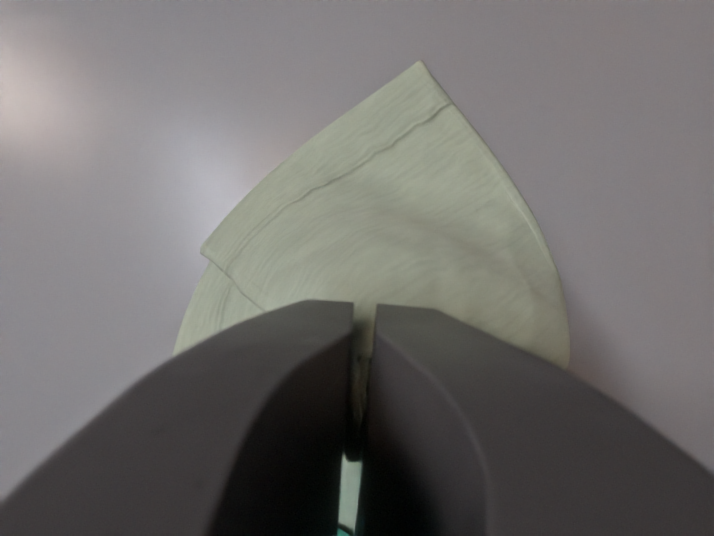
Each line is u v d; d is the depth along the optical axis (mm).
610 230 179
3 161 185
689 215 178
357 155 176
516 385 51
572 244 180
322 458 68
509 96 177
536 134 178
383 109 175
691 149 177
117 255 186
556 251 181
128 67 181
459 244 144
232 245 161
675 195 178
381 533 73
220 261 161
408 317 81
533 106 177
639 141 177
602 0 174
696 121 176
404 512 62
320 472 69
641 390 183
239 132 182
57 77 182
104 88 182
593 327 182
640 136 177
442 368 55
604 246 180
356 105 179
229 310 165
